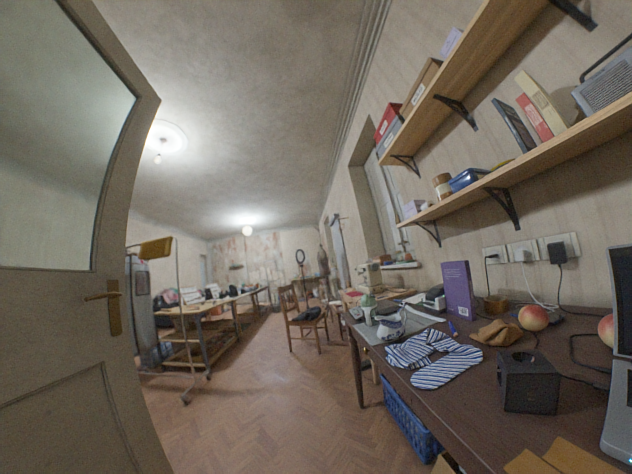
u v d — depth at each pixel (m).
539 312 0.234
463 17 0.305
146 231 3.243
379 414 0.739
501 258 0.503
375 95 1.191
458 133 0.598
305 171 3.091
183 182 2.476
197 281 5.357
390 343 0.487
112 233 0.385
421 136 0.789
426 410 0.203
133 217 2.826
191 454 0.472
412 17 0.511
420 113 0.620
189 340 1.411
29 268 0.133
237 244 6.522
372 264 1.365
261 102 1.473
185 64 0.842
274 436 0.663
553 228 0.296
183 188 2.646
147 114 0.503
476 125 0.493
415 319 0.615
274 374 1.381
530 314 0.250
